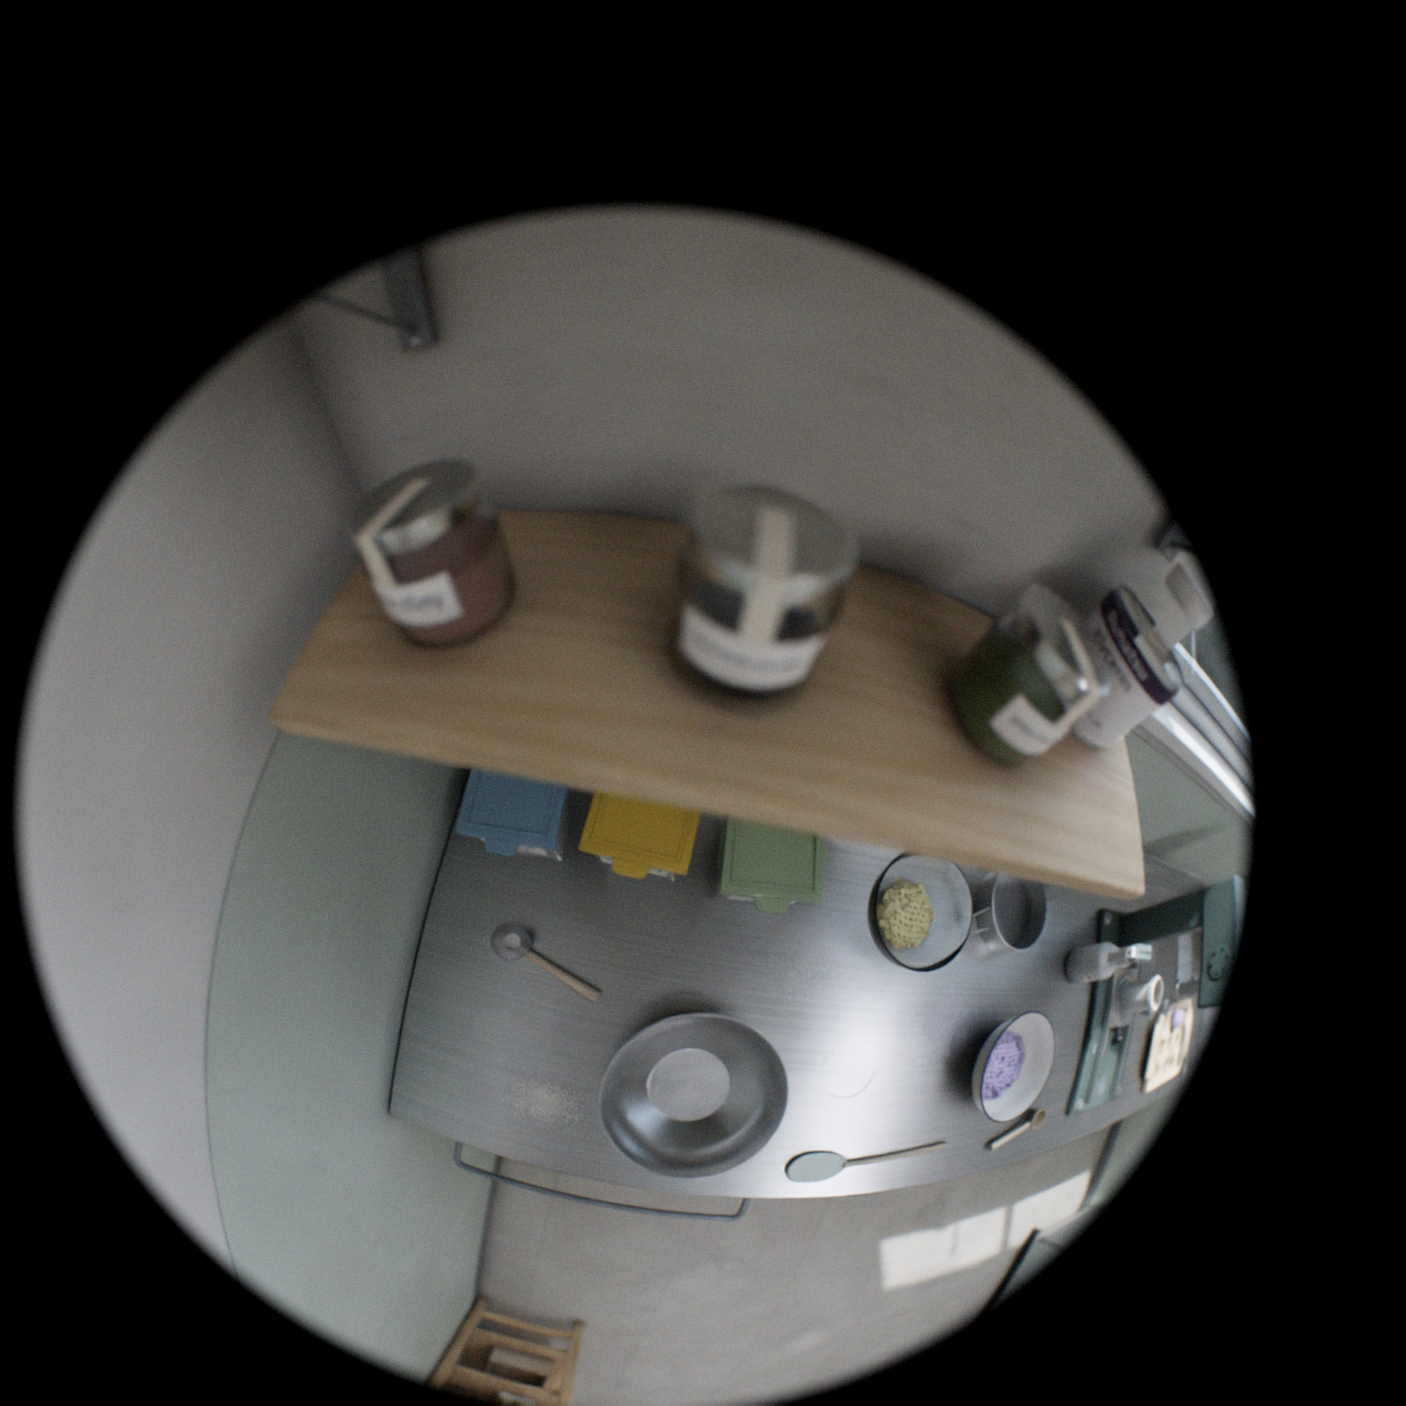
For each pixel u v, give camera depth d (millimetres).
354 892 406
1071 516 145
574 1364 605
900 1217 1003
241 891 250
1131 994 418
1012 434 122
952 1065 485
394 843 472
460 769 607
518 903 573
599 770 214
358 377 157
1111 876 190
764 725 221
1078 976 477
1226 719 179
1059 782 212
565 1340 832
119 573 92
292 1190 250
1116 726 182
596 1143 474
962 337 81
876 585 256
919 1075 485
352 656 241
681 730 220
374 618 250
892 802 208
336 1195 325
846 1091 487
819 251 65
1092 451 91
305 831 321
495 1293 927
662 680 229
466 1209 829
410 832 504
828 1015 522
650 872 541
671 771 214
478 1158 921
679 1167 416
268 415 134
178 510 113
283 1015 296
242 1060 234
